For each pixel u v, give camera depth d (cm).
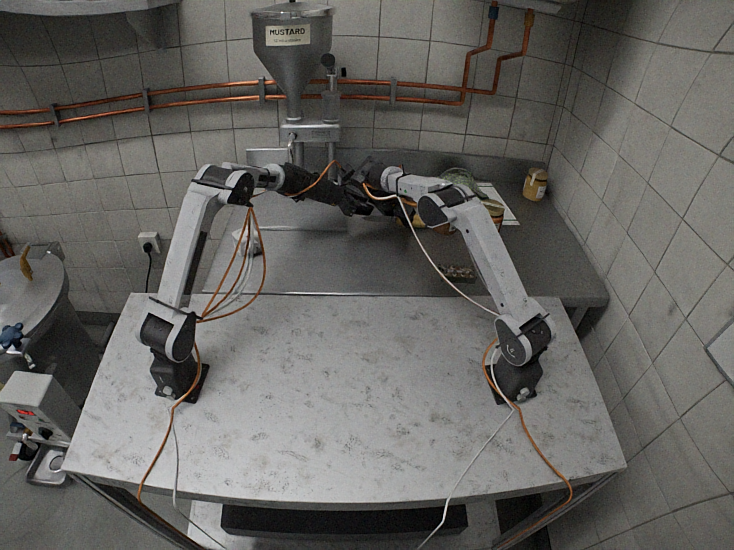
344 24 103.8
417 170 135.5
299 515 109.5
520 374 67.0
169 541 93.0
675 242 72.1
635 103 81.6
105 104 114.1
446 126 126.7
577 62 105.7
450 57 110.7
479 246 67.6
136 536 116.4
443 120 125.3
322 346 81.0
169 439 63.4
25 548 109.8
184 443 63.2
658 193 77.4
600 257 104.3
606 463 61.4
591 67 98.5
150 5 77.4
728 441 56.7
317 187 93.5
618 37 83.8
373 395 73.1
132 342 78.5
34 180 130.6
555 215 124.0
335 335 83.3
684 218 68.9
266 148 129.3
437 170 135.5
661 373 75.2
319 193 94.4
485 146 131.3
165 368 64.5
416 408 71.3
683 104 66.3
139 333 63.0
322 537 108.7
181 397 67.6
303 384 74.2
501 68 112.2
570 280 100.3
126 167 131.7
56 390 95.6
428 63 112.4
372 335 83.7
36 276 107.4
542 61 109.3
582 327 113.5
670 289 73.9
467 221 68.0
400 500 58.4
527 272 101.8
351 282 96.4
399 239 109.5
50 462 130.5
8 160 123.6
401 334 84.1
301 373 76.0
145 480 56.9
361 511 111.5
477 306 90.9
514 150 132.0
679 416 68.0
